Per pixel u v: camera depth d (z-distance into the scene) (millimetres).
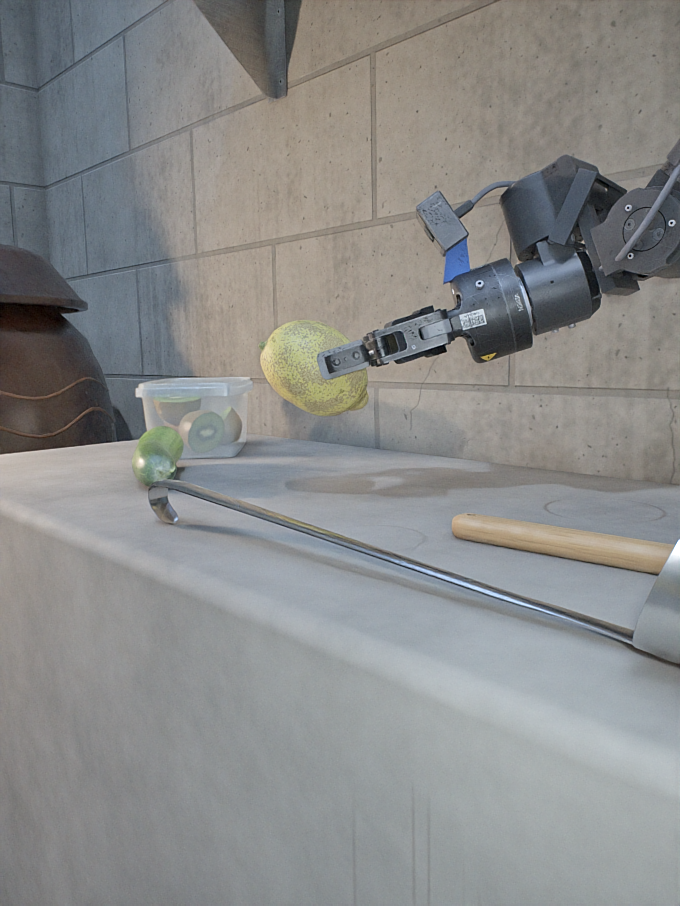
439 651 303
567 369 726
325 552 453
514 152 742
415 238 847
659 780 222
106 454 906
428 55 806
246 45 947
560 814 248
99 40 1323
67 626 545
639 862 229
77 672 541
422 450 875
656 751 228
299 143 971
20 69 1504
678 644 256
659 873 224
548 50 704
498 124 752
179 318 1232
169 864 466
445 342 524
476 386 808
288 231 1007
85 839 566
